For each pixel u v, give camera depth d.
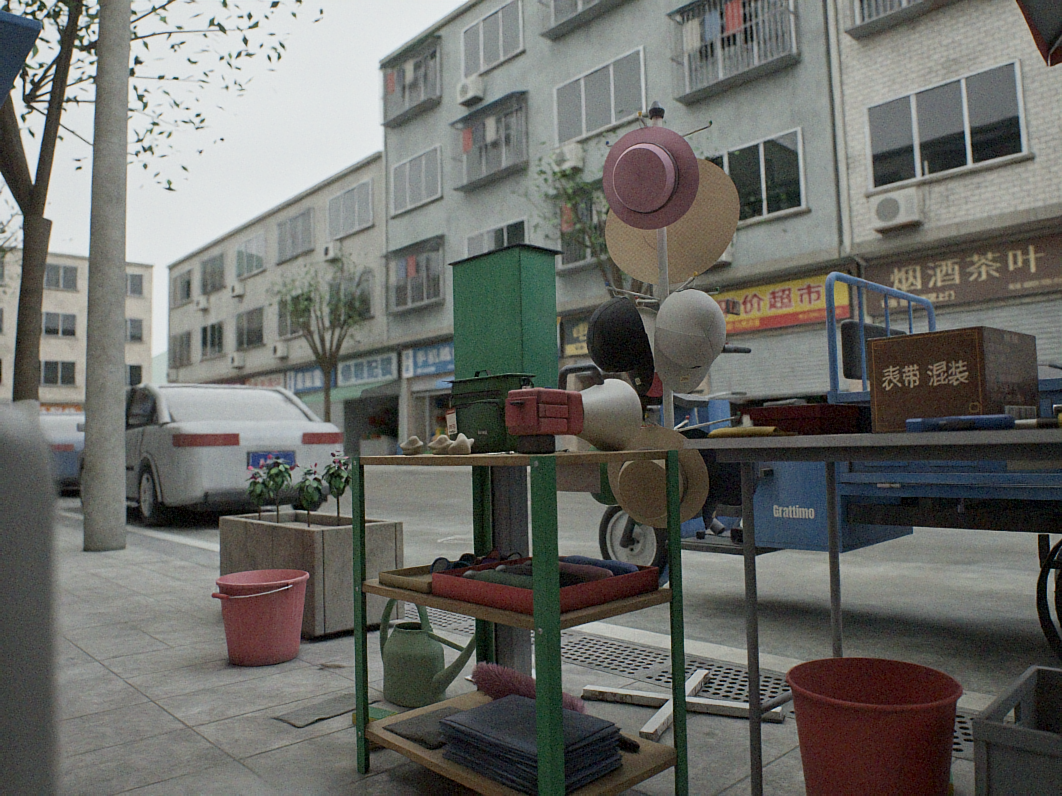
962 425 1.157
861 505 2.753
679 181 2.022
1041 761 1.095
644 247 2.264
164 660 2.651
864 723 1.259
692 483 1.935
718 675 2.366
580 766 1.400
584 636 2.881
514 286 2.297
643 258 2.250
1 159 7.132
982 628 2.777
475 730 1.465
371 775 1.694
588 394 1.550
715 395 5.772
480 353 2.403
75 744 1.880
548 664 1.290
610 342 2.009
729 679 2.309
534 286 2.320
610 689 2.157
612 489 2.062
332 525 3.480
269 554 3.130
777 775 1.633
